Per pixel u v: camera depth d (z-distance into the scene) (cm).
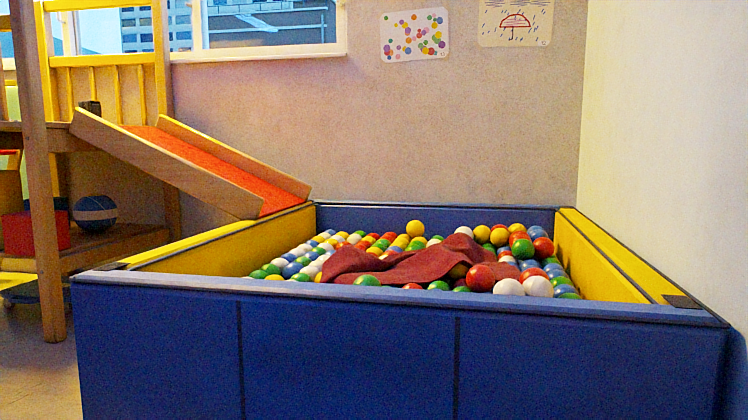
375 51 216.7
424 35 211.1
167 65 234.9
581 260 143.1
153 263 113.5
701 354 74.5
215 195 171.0
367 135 222.9
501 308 80.8
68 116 255.9
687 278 93.5
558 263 159.2
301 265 156.0
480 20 205.3
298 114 228.6
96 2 236.8
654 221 112.5
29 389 145.9
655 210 112.1
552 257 166.4
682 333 74.7
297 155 231.6
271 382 91.6
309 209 212.9
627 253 117.9
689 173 94.1
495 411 82.9
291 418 91.8
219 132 238.6
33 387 147.1
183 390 96.1
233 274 149.4
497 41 205.0
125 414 100.1
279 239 182.4
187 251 127.1
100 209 216.2
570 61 200.2
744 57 75.2
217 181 170.1
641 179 122.7
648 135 118.5
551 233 202.0
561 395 80.1
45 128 170.8
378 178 224.7
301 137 229.9
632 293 94.1
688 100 95.6
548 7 199.0
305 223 208.6
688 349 74.8
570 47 199.5
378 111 220.3
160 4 229.0
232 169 213.1
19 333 188.5
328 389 89.2
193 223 249.0
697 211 90.1
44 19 244.3
